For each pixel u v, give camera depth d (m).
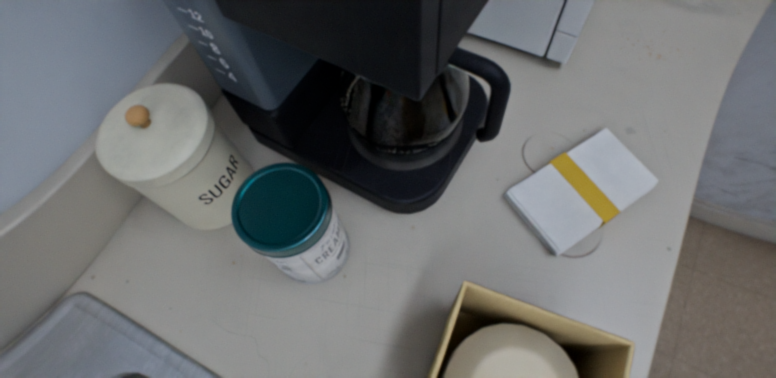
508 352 0.328
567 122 0.516
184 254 0.476
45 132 0.395
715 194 1.271
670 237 0.449
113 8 0.403
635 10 0.585
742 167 1.142
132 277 0.468
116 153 0.364
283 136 0.450
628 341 0.299
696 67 0.538
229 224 0.487
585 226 0.443
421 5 0.190
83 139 0.427
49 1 0.366
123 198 0.482
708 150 1.137
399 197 0.444
